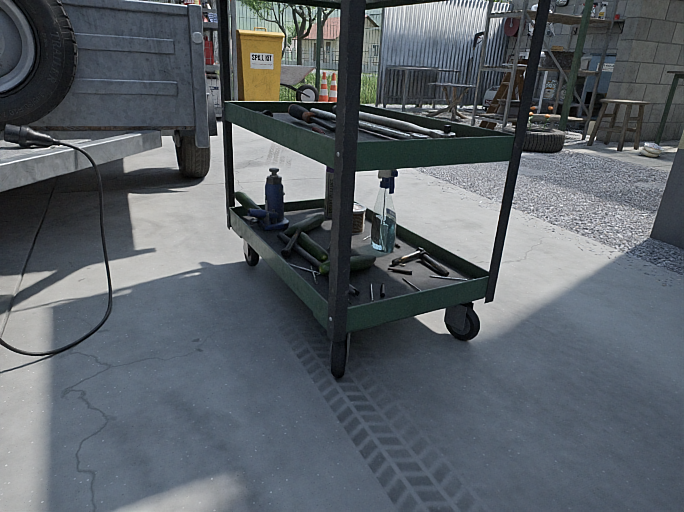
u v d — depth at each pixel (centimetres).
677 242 202.7
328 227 154.6
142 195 233.8
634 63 482.6
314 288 112.9
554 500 79.5
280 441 88.6
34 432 87.6
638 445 92.4
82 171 272.5
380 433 91.9
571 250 192.3
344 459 85.4
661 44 489.2
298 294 112.5
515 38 807.7
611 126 483.0
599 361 118.8
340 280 93.4
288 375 107.2
